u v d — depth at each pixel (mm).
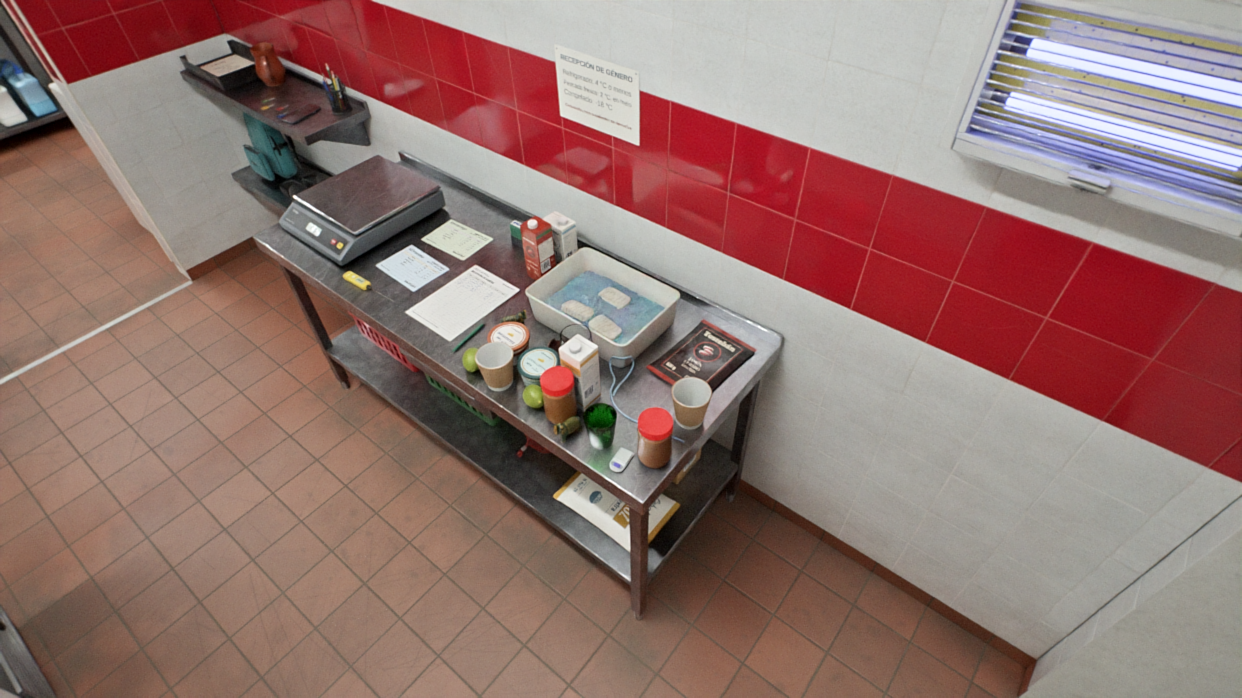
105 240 3789
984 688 2066
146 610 2276
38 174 4309
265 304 3382
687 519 2192
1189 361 1270
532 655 2154
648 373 1873
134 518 2527
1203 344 1237
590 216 2179
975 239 1398
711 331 1964
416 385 2623
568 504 2187
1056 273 1333
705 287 2023
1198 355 1254
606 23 1682
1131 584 1674
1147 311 1266
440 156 2551
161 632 2222
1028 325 1434
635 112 1788
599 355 1910
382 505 2552
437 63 2223
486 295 2113
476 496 2574
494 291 2126
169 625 2238
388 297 2118
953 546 1993
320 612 2263
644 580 2018
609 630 2207
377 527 2486
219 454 2730
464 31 2044
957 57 1219
